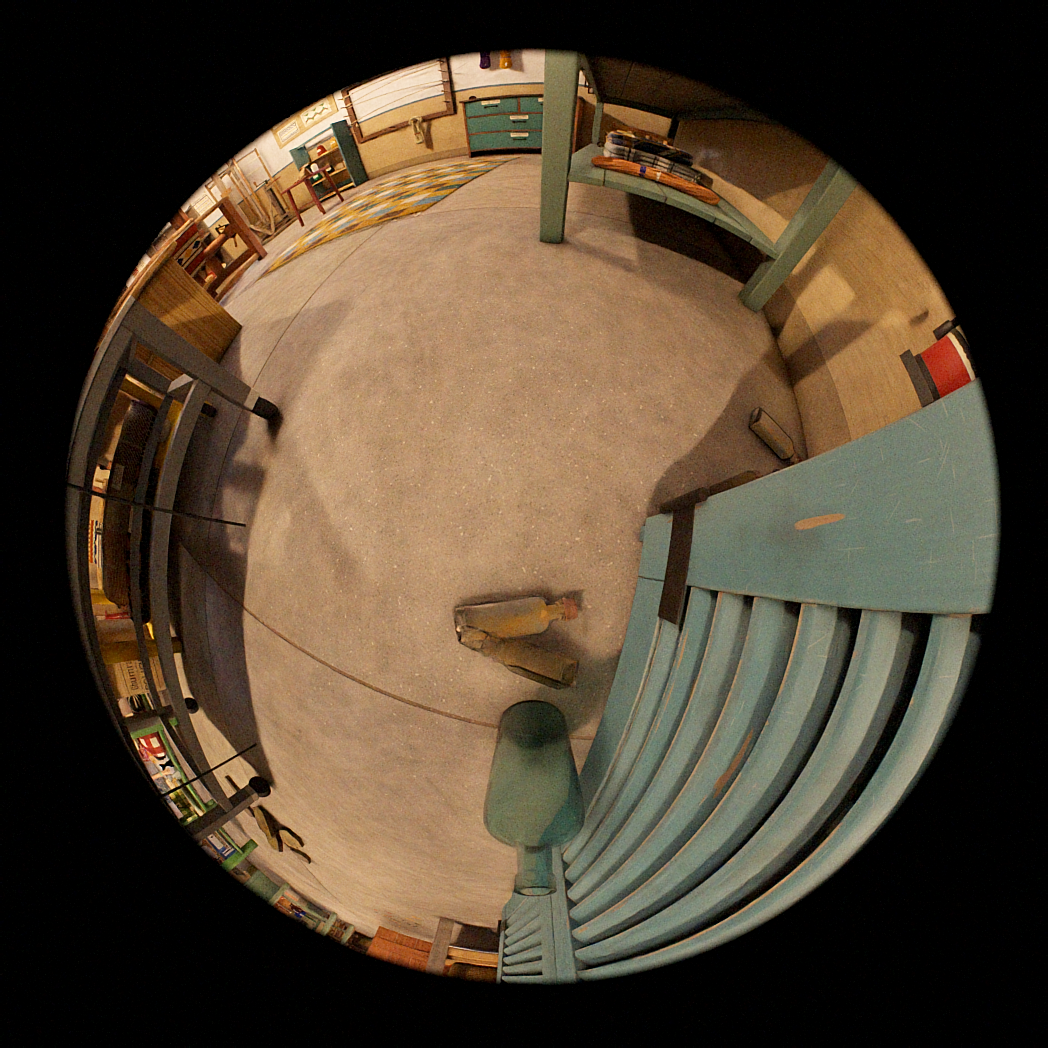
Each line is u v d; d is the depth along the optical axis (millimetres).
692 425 342
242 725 241
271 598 299
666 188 231
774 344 386
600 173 227
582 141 635
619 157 248
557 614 280
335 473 329
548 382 348
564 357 355
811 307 235
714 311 390
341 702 278
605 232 434
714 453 337
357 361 359
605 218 455
